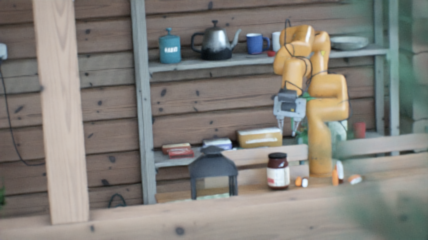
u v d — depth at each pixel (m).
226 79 5.036
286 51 4.031
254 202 3.037
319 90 4.194
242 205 3.014
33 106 4.888
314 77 4.211
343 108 4.137
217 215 2.995
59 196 2.903
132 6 4.850
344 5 5.061
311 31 4.132
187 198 3.702
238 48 5.008
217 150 3.189
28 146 4.921
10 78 4.843
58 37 2.816
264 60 4.795
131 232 2.959
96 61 4.899
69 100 2.855
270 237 3.037
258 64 5.041
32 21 4.812
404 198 3.088
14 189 4.949
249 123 5.092
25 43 4.824
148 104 4.738
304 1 5.021
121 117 4.976
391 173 3.890
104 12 4.860
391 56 0.883
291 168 3.898
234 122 5.077
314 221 3.052
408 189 3.089
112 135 4.982
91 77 4.910
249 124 5.093
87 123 4.961
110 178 5.022
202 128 5.055
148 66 4.744
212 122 5.058
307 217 3.045
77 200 2.915
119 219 2.945
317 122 4.154
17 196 4.970
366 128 5.207
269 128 5.059
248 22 4.992
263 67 5.049
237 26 4.986
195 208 3.008
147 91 4.725
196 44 4.972
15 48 4.820
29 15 4.802
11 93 4.865
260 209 3.015
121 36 4.897
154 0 4.891
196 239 2.998
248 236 3.024
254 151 3.883
